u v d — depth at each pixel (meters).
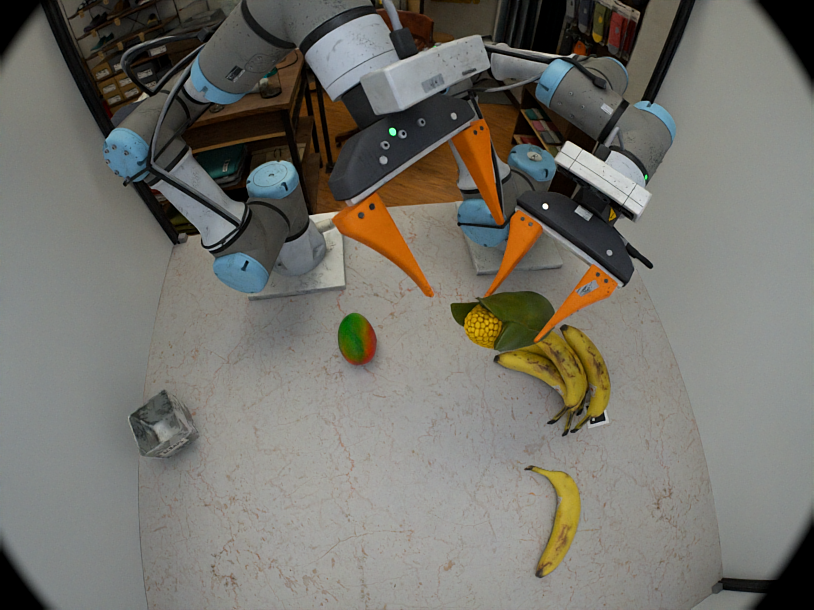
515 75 0.431
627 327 0.643
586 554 0.431
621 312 0.661
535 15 1.811
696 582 0.361
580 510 0.448
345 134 2.105
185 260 0.722
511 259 0.335
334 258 0.700
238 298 0.672
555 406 0.567
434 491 0.501
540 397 0.576
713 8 0.287
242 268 0.469
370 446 0.537
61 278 0.368
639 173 0.281
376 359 0.613
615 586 0.392
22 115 0.244
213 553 0.429
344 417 0.560
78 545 0.276
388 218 0.237
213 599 0.385
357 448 0.535
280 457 0.522
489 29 2.578
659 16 0.862
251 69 0.223
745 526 0.341
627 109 0.281
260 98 1.135
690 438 0.515
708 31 0.325
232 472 0.504
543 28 1.763
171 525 0.443
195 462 0.506
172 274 0.702
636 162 0.280
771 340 0.352
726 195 0.419
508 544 0.452
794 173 0.265
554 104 0.327
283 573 0.424
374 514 0.481
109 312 0.488
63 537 0.255
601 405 0.528
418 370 0.603
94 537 0.315
